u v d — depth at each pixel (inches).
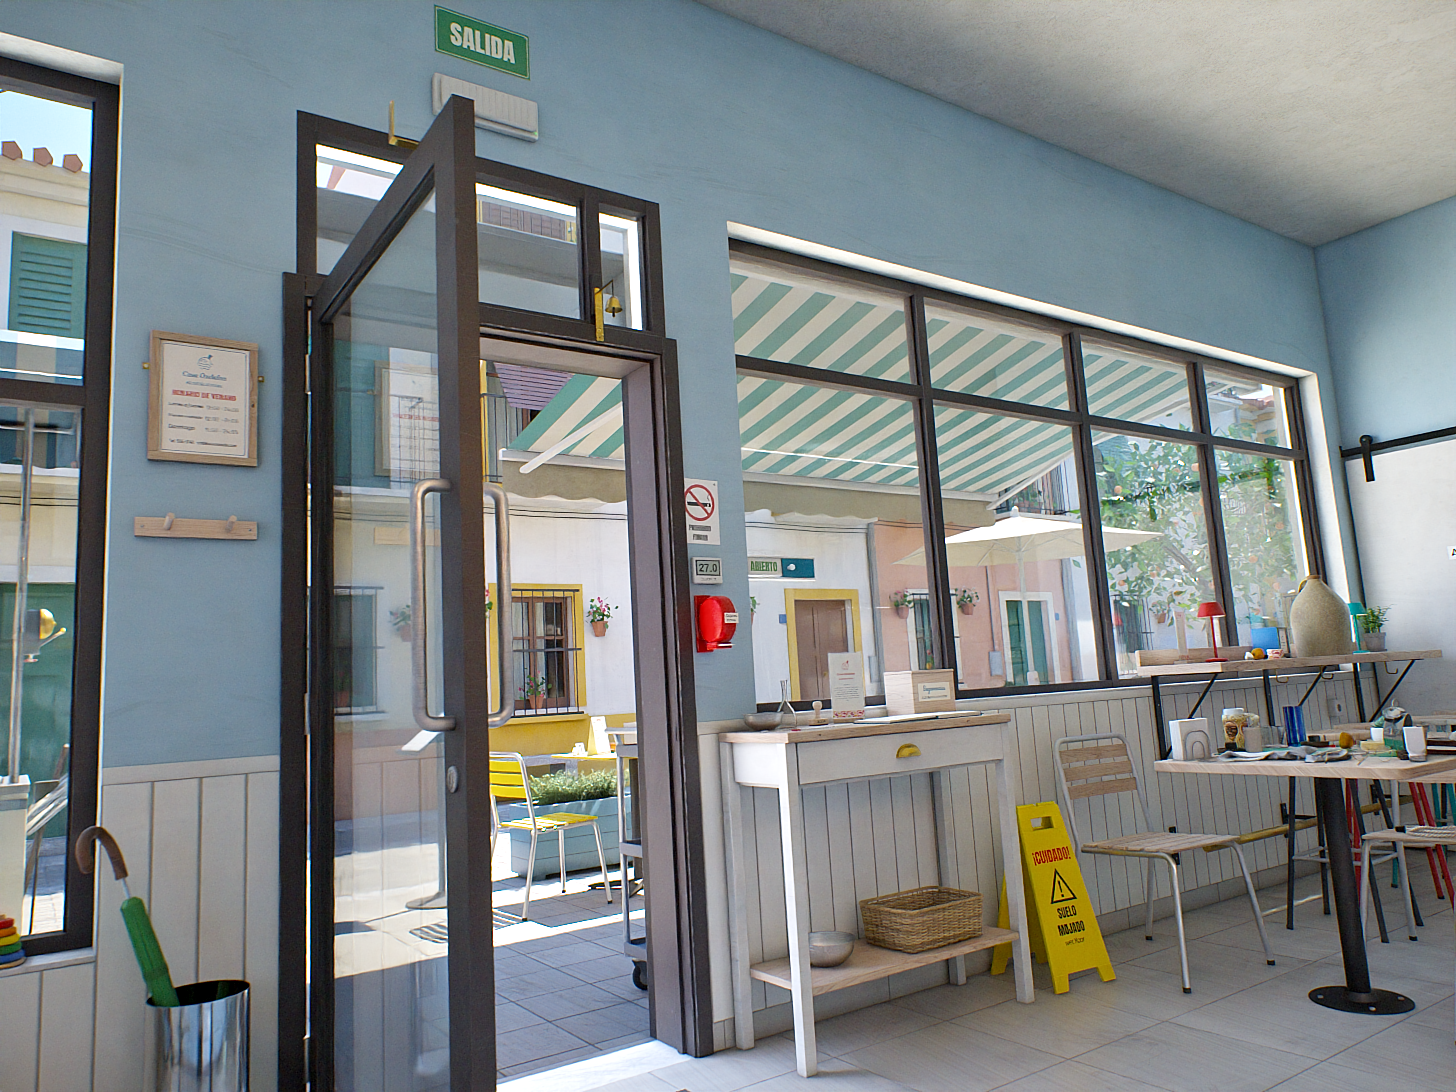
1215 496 205.08
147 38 100.01
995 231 171.35
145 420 94.78
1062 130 180.26
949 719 127.97
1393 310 223.87
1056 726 160.60
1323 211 219.10
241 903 93.04
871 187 155.71
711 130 139.30
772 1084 107.45
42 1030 83.52
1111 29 152.58
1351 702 215.18
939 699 138.94
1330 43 159.19
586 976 153.40
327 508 98.52
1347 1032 112.89
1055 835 142.03
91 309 97.20
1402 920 158.70
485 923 63.37
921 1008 129.54
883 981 133.40
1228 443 211.12
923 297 164.57
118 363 94.24
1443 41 160.36
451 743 66.44
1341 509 226.28
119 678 90.48
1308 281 234.24
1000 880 148.37
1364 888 136.08
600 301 124.23
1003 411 172.21
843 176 152.60
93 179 99.49
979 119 173.58
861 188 154.41
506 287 130.58
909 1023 124.13
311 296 104.95
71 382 101.52
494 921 195.96
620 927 184.71
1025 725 156.58
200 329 98.68
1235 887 181.21
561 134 125.48
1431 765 110.73
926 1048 115.37
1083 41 155.10
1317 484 228.21
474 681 65.33
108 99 100.85
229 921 92.28
